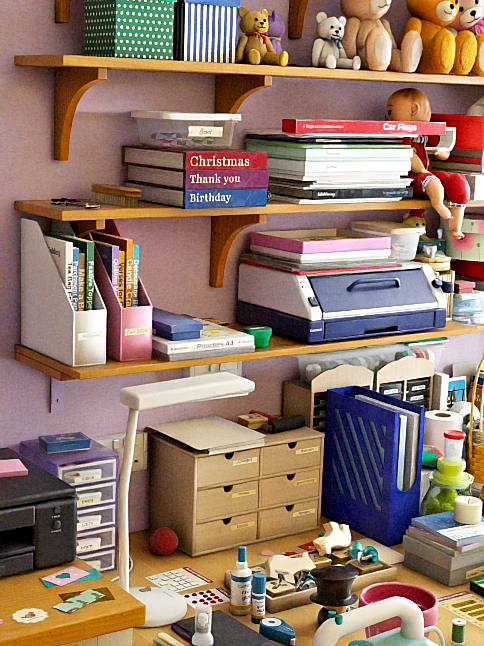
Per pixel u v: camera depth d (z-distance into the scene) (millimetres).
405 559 2661
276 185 2727
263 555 2697
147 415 2787
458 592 2531
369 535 2823
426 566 2608
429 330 2869
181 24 2451
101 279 2459
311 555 2618
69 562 2281
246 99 2792
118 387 2729
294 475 2804
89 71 2380
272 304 2740
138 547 2718
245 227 2707
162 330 2503
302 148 2627
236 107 2692
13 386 2578
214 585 2523
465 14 2879
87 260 2389
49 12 2477
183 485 2674
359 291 2737
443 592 2528
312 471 2830
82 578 2207
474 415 3160
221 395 2357
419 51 2730
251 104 2802
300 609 2420
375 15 2735
